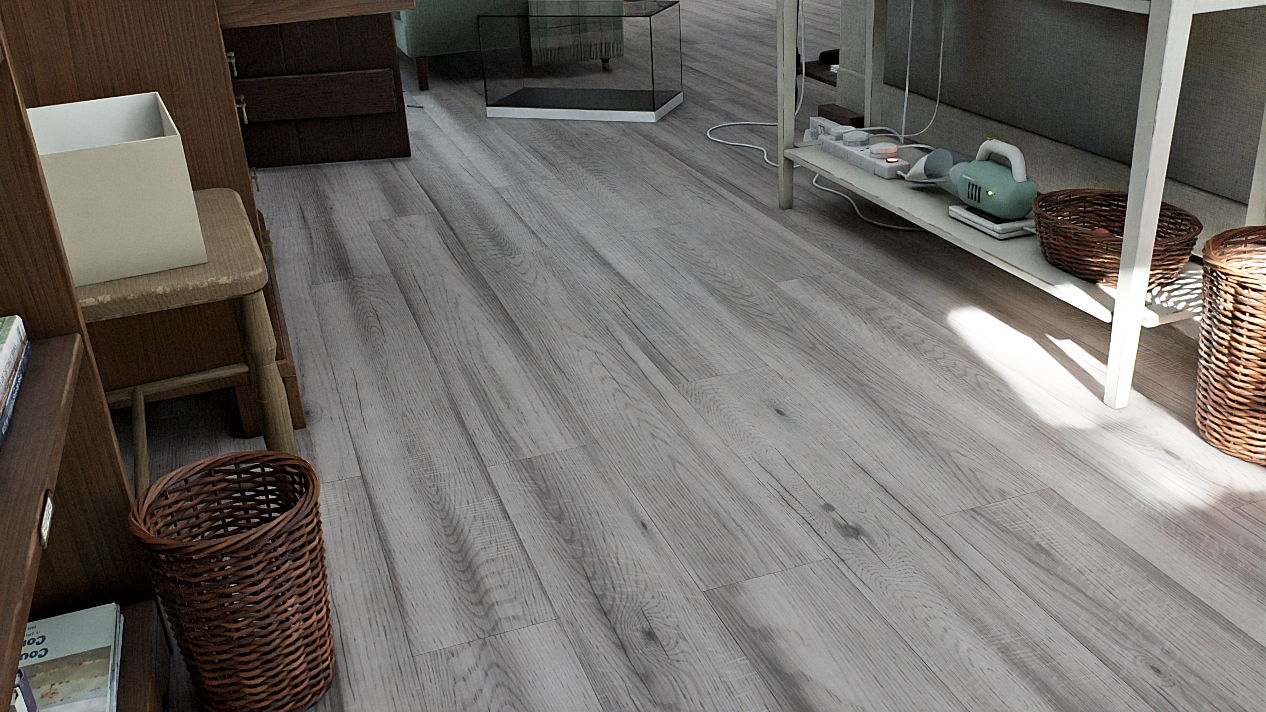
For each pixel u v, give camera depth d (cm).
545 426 195.5
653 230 286.2
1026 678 133.3
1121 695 129.9
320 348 230.4
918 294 239.8
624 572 156.2
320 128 354.0
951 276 248.0
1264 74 191.8
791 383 205.4
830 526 163.7
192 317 186.8
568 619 147.6
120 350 185.0
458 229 295.0
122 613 138.6
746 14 590.1
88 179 133.7
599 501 172.9
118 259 138.4
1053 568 152.0
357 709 134.4
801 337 223.2
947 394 198.4
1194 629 139.5
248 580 122.3
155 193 137.5
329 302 253.1
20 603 81.0
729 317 233.9
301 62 345.3
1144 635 139.0
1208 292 171.0
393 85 349.0
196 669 129.7
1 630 77.9
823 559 156.6
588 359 219.1
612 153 355.1
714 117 390.8
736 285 249.7
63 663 125.7
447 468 184.3
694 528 165.0
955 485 171.8
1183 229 199.2
